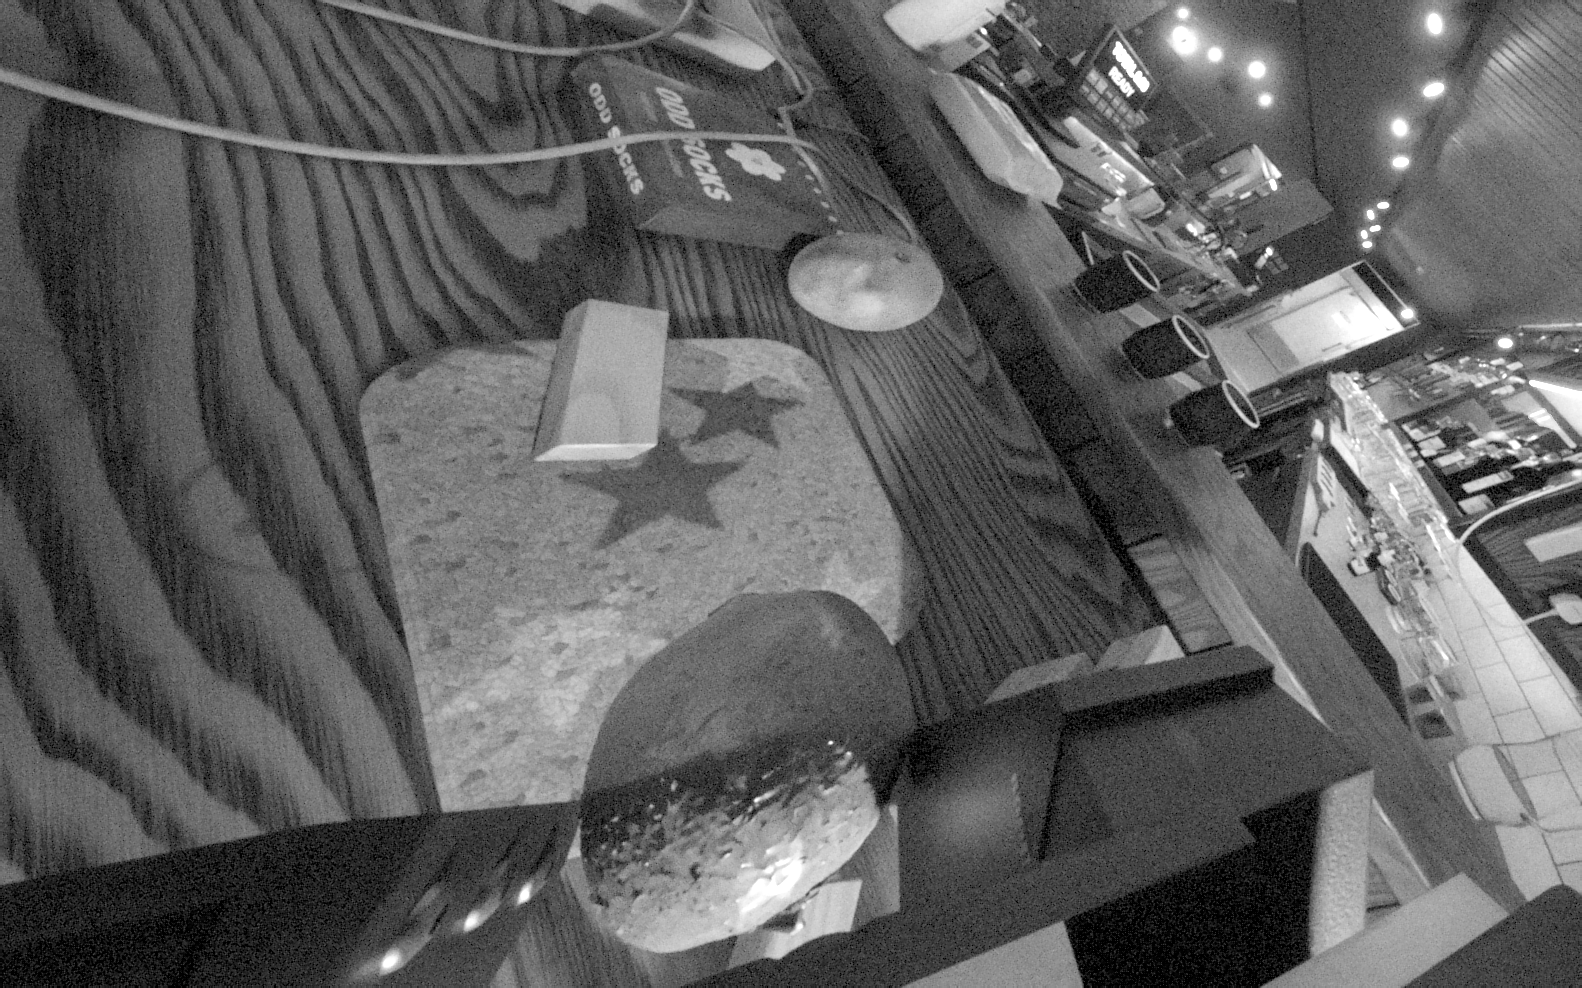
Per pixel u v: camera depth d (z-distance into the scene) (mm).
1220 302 4828
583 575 155
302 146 167
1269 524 1221
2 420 106
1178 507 407
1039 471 368
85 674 98
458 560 138
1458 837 412
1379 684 806
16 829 87
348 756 112
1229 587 390
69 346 117
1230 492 510
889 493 260
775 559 197
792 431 236
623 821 70
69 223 127
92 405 115
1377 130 2962
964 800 65
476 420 158
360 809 109
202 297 135
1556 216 1960
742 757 74
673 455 193
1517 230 2326
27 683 94
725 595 178
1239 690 57
